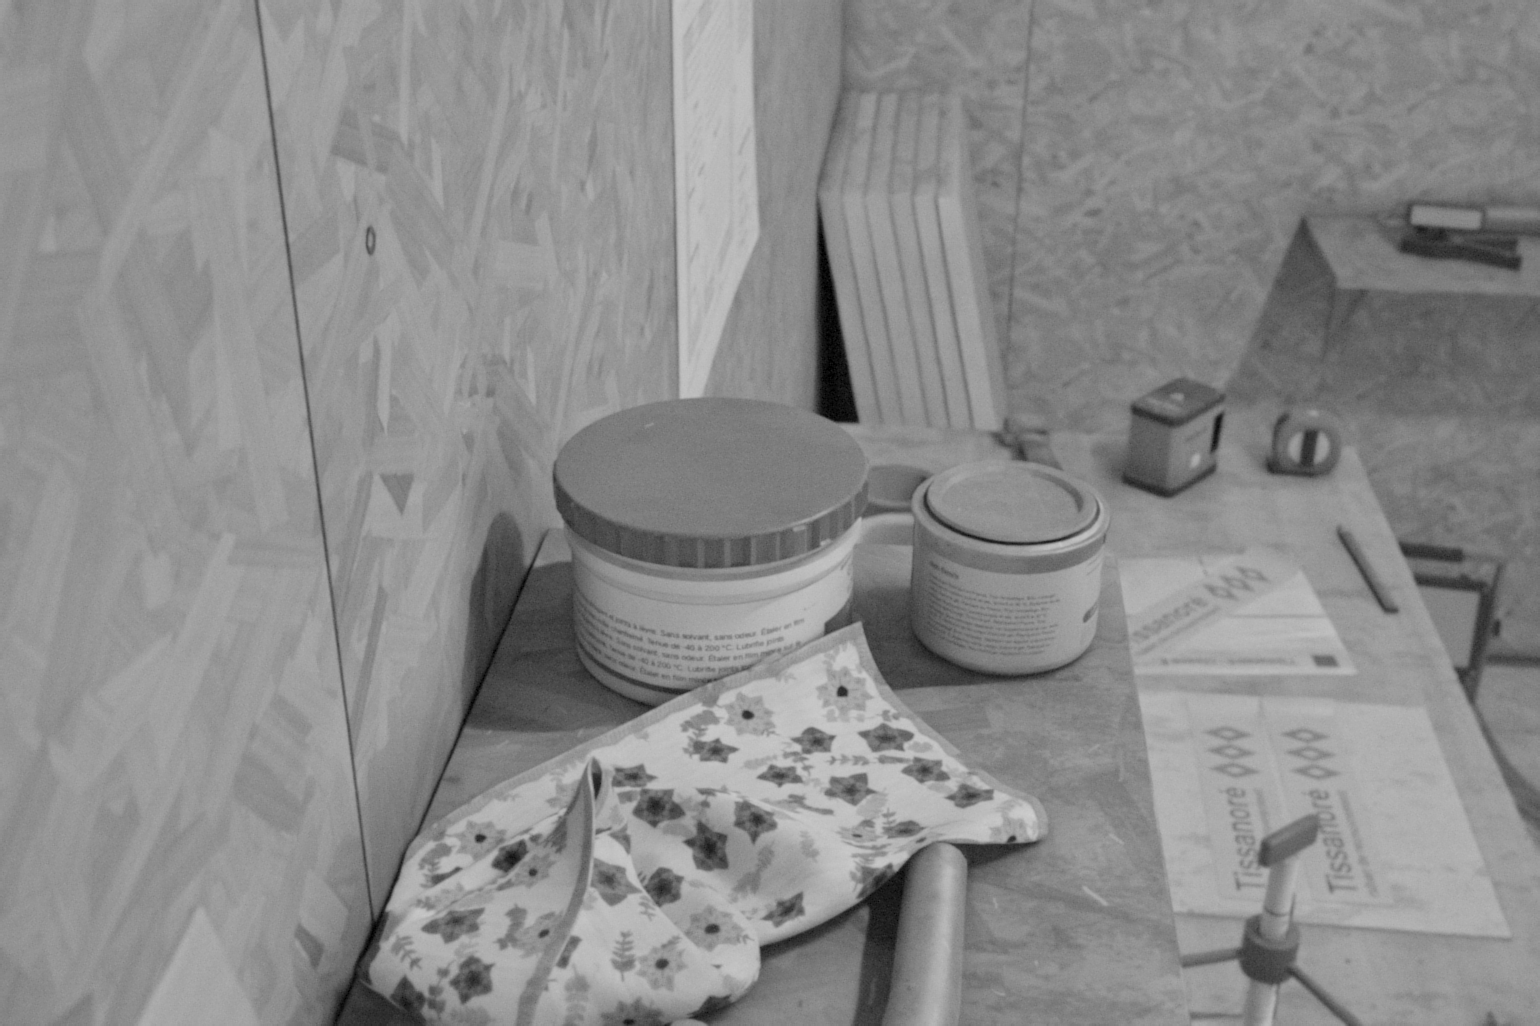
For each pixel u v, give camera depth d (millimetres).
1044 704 585
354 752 465
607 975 443
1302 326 2876
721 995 447
